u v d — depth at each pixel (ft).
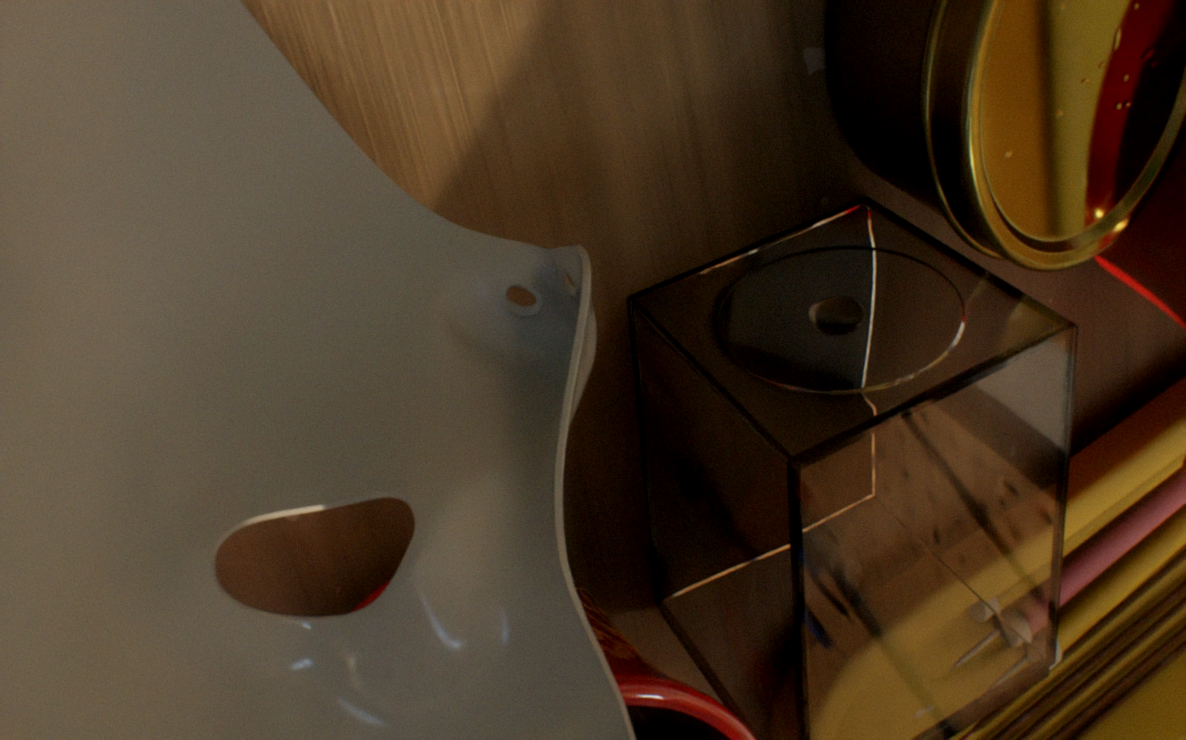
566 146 0.895
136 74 0.722
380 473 0.710
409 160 0.842
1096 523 1.272
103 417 0.707
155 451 0.717
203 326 0.745
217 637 0.700
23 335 0.685
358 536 0.920
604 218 0.930
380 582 0.942
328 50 0.792
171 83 0.733
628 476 1.022
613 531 1.034
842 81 0.953
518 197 0.890
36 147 0.690
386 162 0.835
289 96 0.761
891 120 0.905
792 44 0.958
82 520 0.680
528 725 0.679
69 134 0.702
